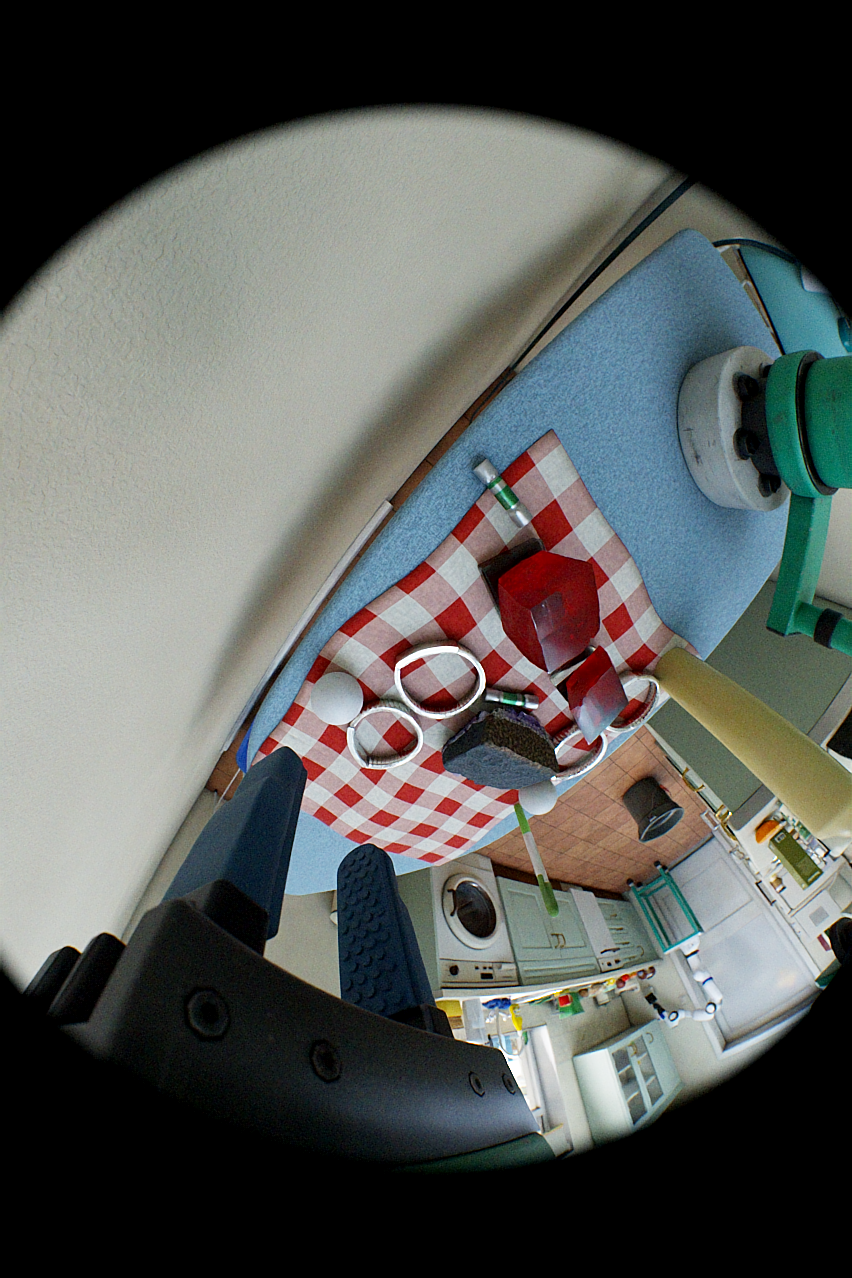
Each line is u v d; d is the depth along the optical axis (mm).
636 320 148
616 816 1802
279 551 271
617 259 266
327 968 1092
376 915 65
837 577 364
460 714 278
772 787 132
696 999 1223
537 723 278
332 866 381
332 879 398
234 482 123
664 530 219
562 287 343
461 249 95
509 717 256
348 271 68
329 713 218
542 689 273
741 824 409
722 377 128
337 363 118
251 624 359
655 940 1960
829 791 89
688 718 660
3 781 52
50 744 78
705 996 1266
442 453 920
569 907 1831
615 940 1740
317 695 220
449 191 52
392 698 266
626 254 246
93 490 53
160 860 961
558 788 334
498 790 324
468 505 208
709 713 199
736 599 249
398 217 55
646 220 93
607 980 1367
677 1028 1127
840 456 78
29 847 71
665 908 2262
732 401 134
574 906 1871
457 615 239
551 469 198
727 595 247
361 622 237
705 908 1925
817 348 104
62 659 72
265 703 266
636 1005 1573
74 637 75
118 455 55
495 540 217
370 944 56
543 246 146
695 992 1285
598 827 1833
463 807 333
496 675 263
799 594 153
